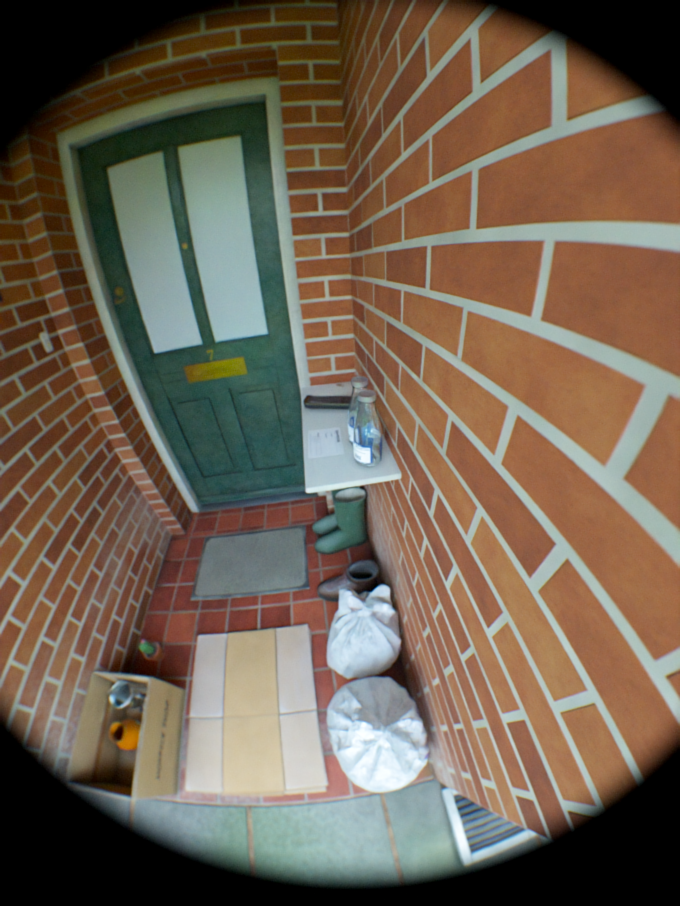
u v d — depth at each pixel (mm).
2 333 552
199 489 1651
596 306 140
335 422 880
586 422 165
